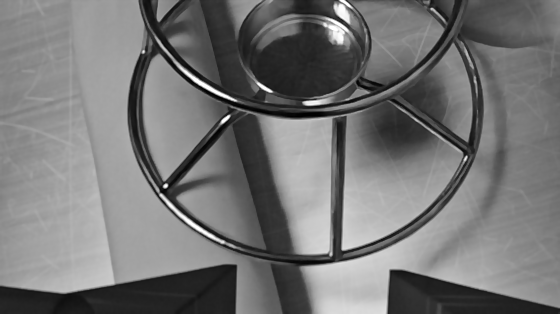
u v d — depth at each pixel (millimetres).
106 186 373
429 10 400
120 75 385
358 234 391
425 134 404
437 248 380
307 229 397
